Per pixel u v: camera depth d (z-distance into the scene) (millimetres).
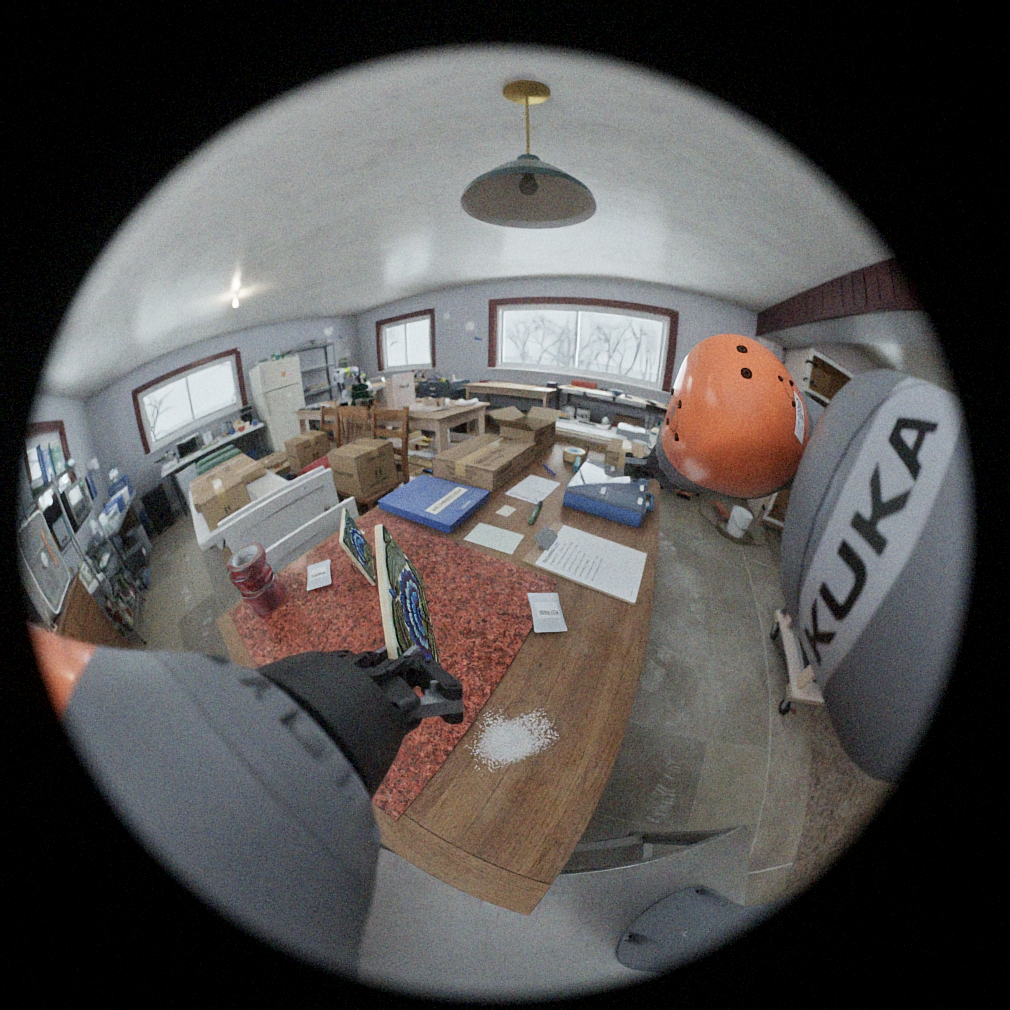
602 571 707
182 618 1104
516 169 266
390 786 282
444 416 1747
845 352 780
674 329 2298
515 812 263
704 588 1603
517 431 1388
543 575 702
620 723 379
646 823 536
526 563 739
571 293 2663
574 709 412
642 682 1112
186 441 2149
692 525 2268
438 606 608
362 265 1816
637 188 572
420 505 918
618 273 2070
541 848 207
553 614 579
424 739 361
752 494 160
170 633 961
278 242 818
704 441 152
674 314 2199
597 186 657
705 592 1571
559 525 884
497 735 376
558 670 482
